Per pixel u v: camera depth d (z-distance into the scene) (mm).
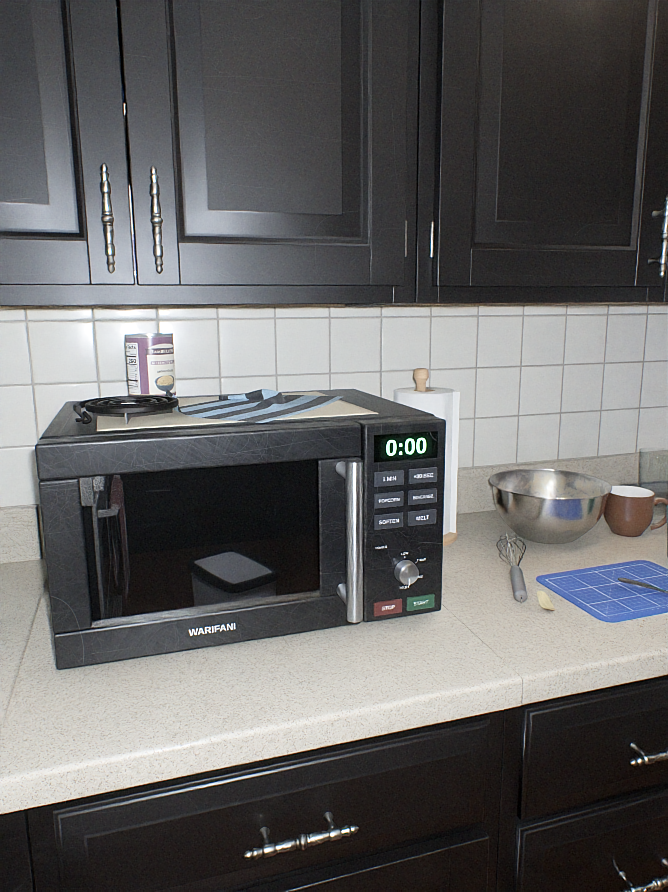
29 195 814
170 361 1024
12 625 938
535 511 1190
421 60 945
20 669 821
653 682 892
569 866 892
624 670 836
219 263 894
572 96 1005
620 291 1117
